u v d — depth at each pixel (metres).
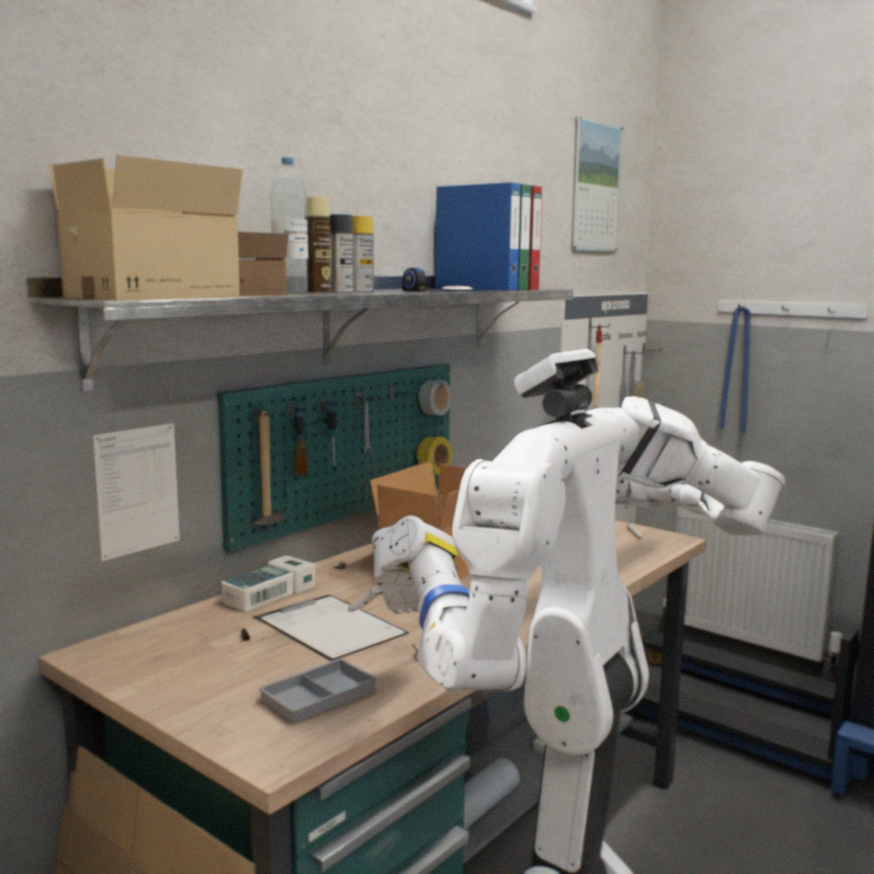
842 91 3.342
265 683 1.801
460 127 2.814
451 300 2.419
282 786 1.449
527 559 1.281
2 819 1.915
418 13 2.594
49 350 1.860
